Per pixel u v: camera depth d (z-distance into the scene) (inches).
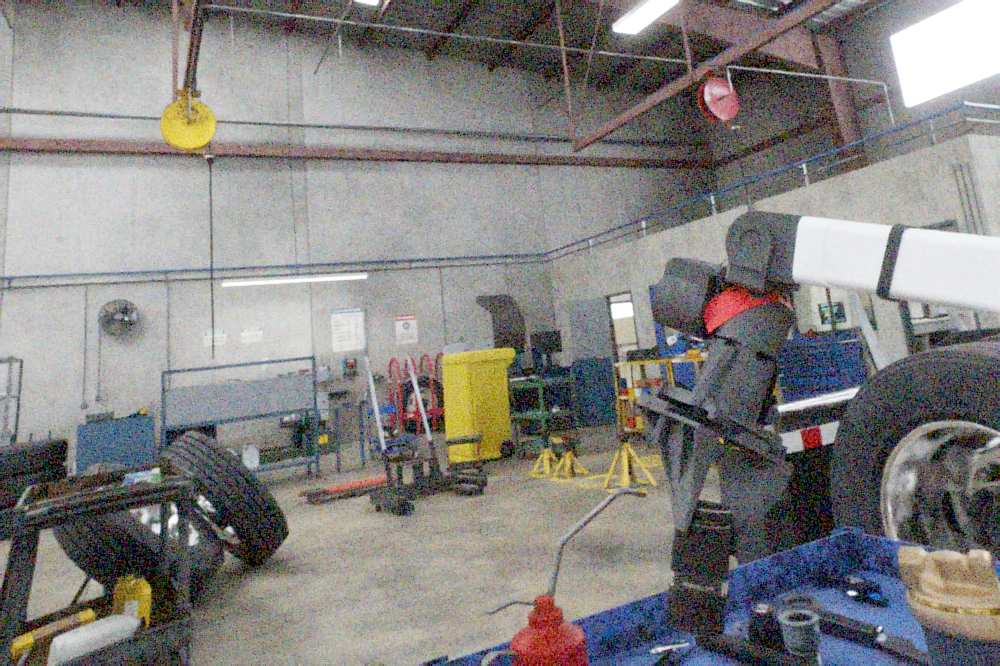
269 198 547.61
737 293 25.71
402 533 219.35
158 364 488.36
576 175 682.91
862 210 363.74
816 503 100.53
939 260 21.44
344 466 396.65
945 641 27.77
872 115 602.74
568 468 281.13
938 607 27.80
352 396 541.49
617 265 551.29
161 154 518.47
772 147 697.91
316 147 573.42
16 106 485.89
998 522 79.67
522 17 585.51
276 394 364.03
